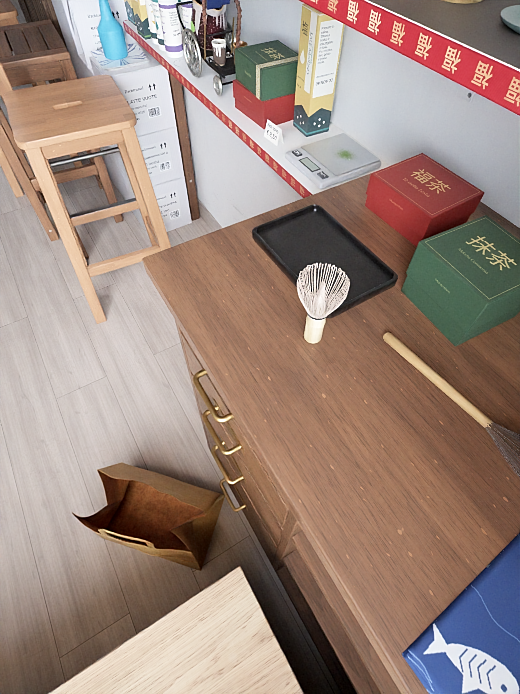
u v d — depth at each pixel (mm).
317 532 389
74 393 1476
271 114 894
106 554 1177
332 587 604
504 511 403
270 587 1134
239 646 662
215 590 706
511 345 519
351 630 574
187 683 634
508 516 400
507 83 310
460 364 502
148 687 631
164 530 1215
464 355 510
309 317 481
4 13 1635
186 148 1738
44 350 1583
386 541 386
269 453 434
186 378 1518
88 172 1786
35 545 1188
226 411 657
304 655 1048
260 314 544
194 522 1151
